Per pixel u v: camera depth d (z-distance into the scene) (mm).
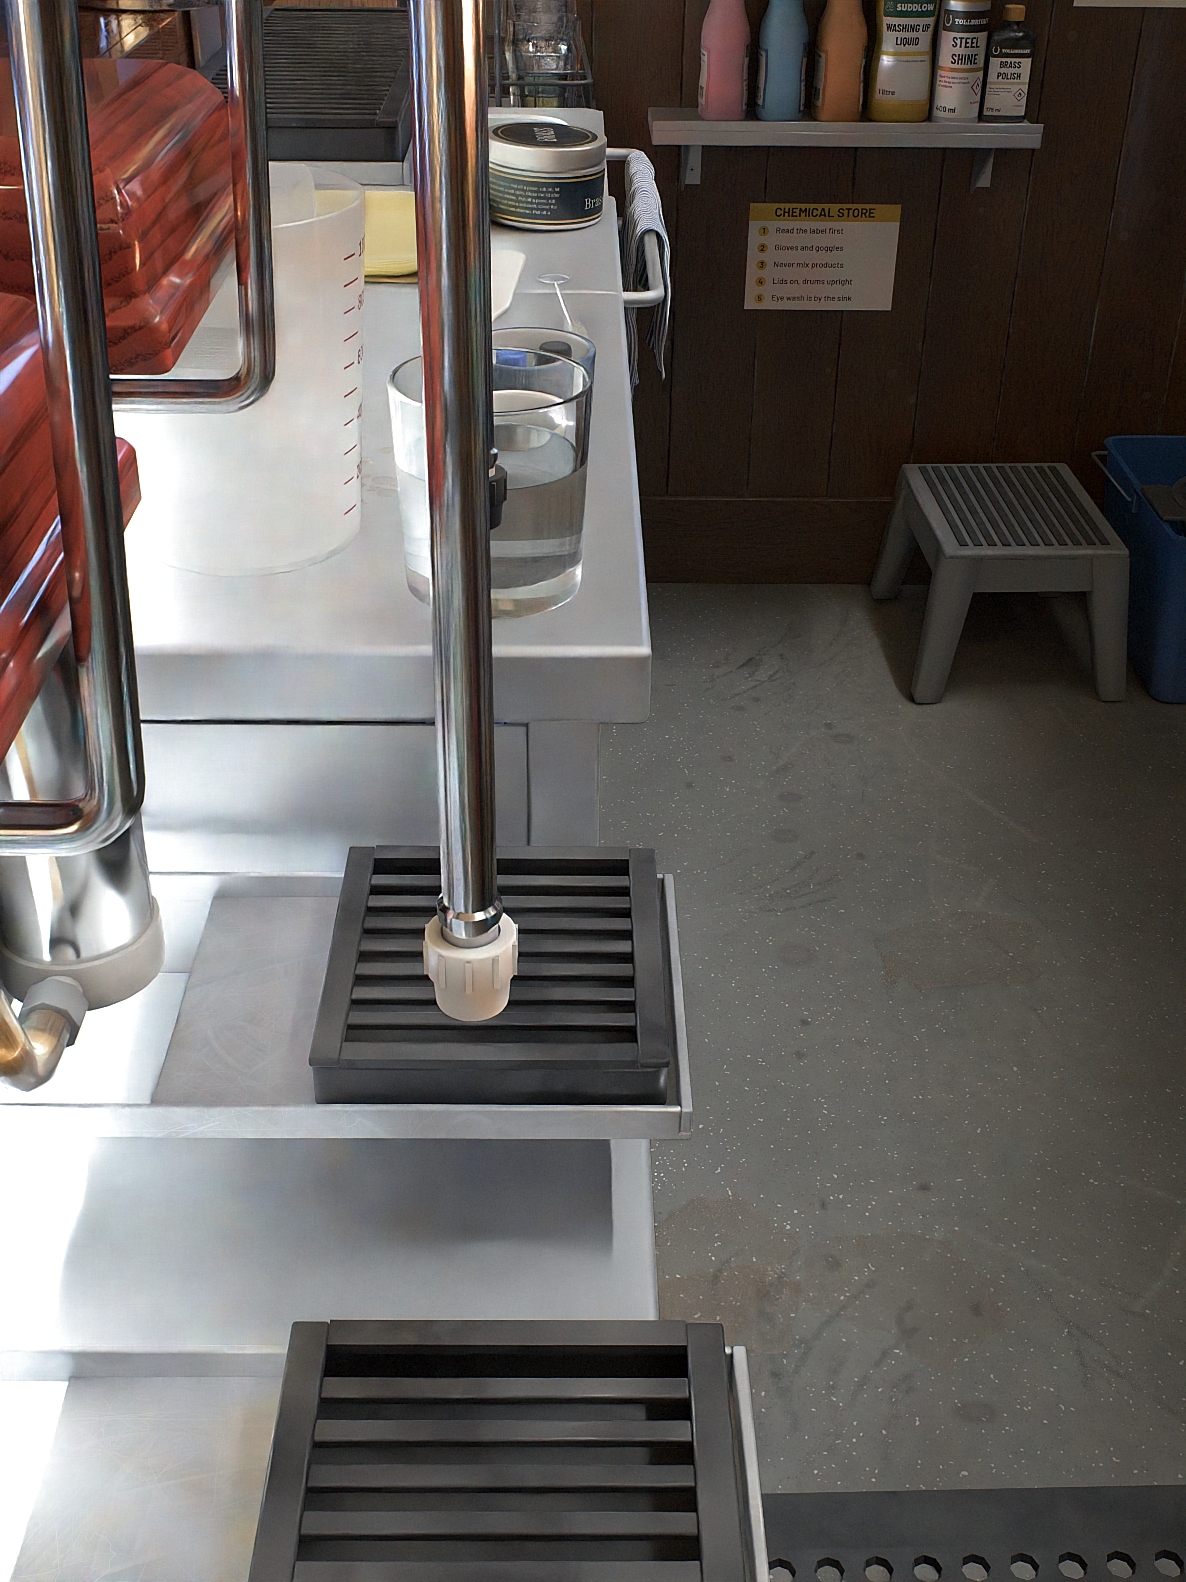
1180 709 2445
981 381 2618
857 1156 1694
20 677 308
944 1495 1376
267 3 1272
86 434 300
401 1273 641
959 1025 1862
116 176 458
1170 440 2620
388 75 993
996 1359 1490
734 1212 1631
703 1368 500
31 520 332
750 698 2458
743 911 2031
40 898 621
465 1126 619
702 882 2079
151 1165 686
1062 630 2646
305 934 718
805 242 2510
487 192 522
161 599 743
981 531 2406
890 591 2714
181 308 480
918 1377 1474
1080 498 2513
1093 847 2151
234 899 738
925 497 2510
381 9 1189
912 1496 1375
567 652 710
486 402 302
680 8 2350
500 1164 689
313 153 900
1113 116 2424
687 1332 511
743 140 2293
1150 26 2365
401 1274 641
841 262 2525
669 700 2451
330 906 735
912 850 2141
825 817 2202
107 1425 515
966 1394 1459
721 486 2701
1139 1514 1360
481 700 328
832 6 2271
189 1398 524
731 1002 1890
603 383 978
